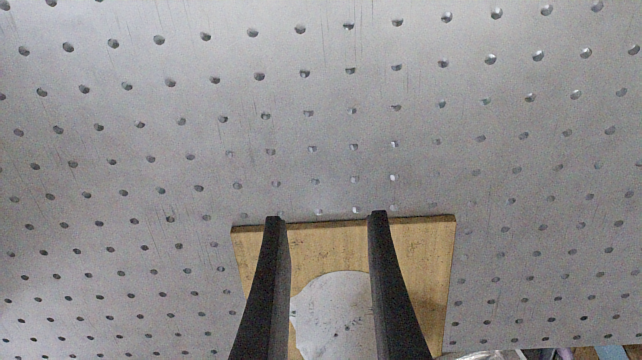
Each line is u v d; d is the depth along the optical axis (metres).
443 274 0.773
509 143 0.652
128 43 0.581
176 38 0.576
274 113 0.632
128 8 0.557
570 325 0.867
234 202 0.718
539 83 0.601
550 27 0.561
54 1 0.566
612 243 0.752
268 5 0.553
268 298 0.110
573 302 0.832
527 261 0.777
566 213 0.719
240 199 0.715
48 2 0.559
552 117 0.628
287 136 0.651
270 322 0.106
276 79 0.605
